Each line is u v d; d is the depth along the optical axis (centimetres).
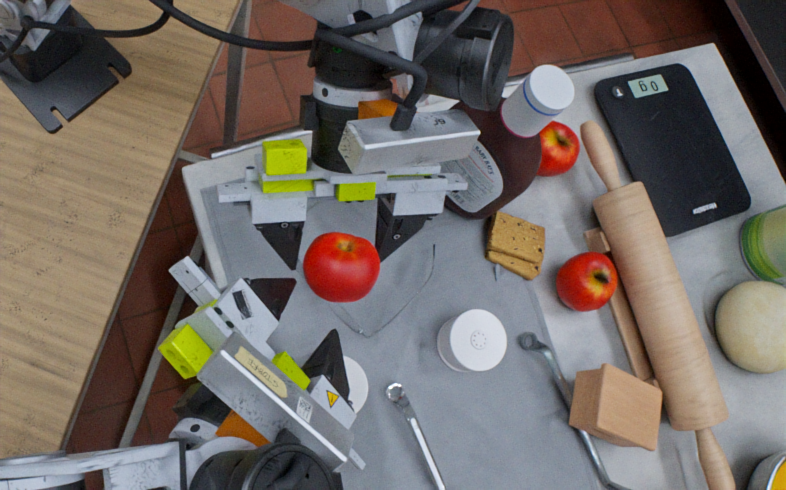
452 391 62.9
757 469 58.0
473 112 53.2
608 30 171.8
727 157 67.0
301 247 65.9
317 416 31.9
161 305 153.7
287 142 43.6
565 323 64.5
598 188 67.7
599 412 55.5
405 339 64.0
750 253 64.8
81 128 69.2
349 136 36.0
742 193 66.0
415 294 65.0
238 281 40.8
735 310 60.6
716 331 63.2
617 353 63.8
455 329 59.8
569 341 64.1
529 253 63.7
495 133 51.3
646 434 56.7
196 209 66.8
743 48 171.8
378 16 31.7
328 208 66.8
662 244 58.6
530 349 62.3
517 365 63.4
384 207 48.5
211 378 31.7
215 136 162.7
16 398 63.1
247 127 163.3
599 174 63.7
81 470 27.1
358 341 63.9
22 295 65.3
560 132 63.0
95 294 65.4
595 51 170.1
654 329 58.8
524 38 170.4
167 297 154.1
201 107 164.4
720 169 66.6
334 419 32.6
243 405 31.7
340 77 39.9
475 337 59.4
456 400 62.7
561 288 62.4
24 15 56.9
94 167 68.2
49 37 63.5
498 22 32.6
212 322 38.8
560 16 172.4
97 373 150.3
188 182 67.4
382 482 61.1
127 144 68.8
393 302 64.7
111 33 54.4
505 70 36.6
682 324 56.9
